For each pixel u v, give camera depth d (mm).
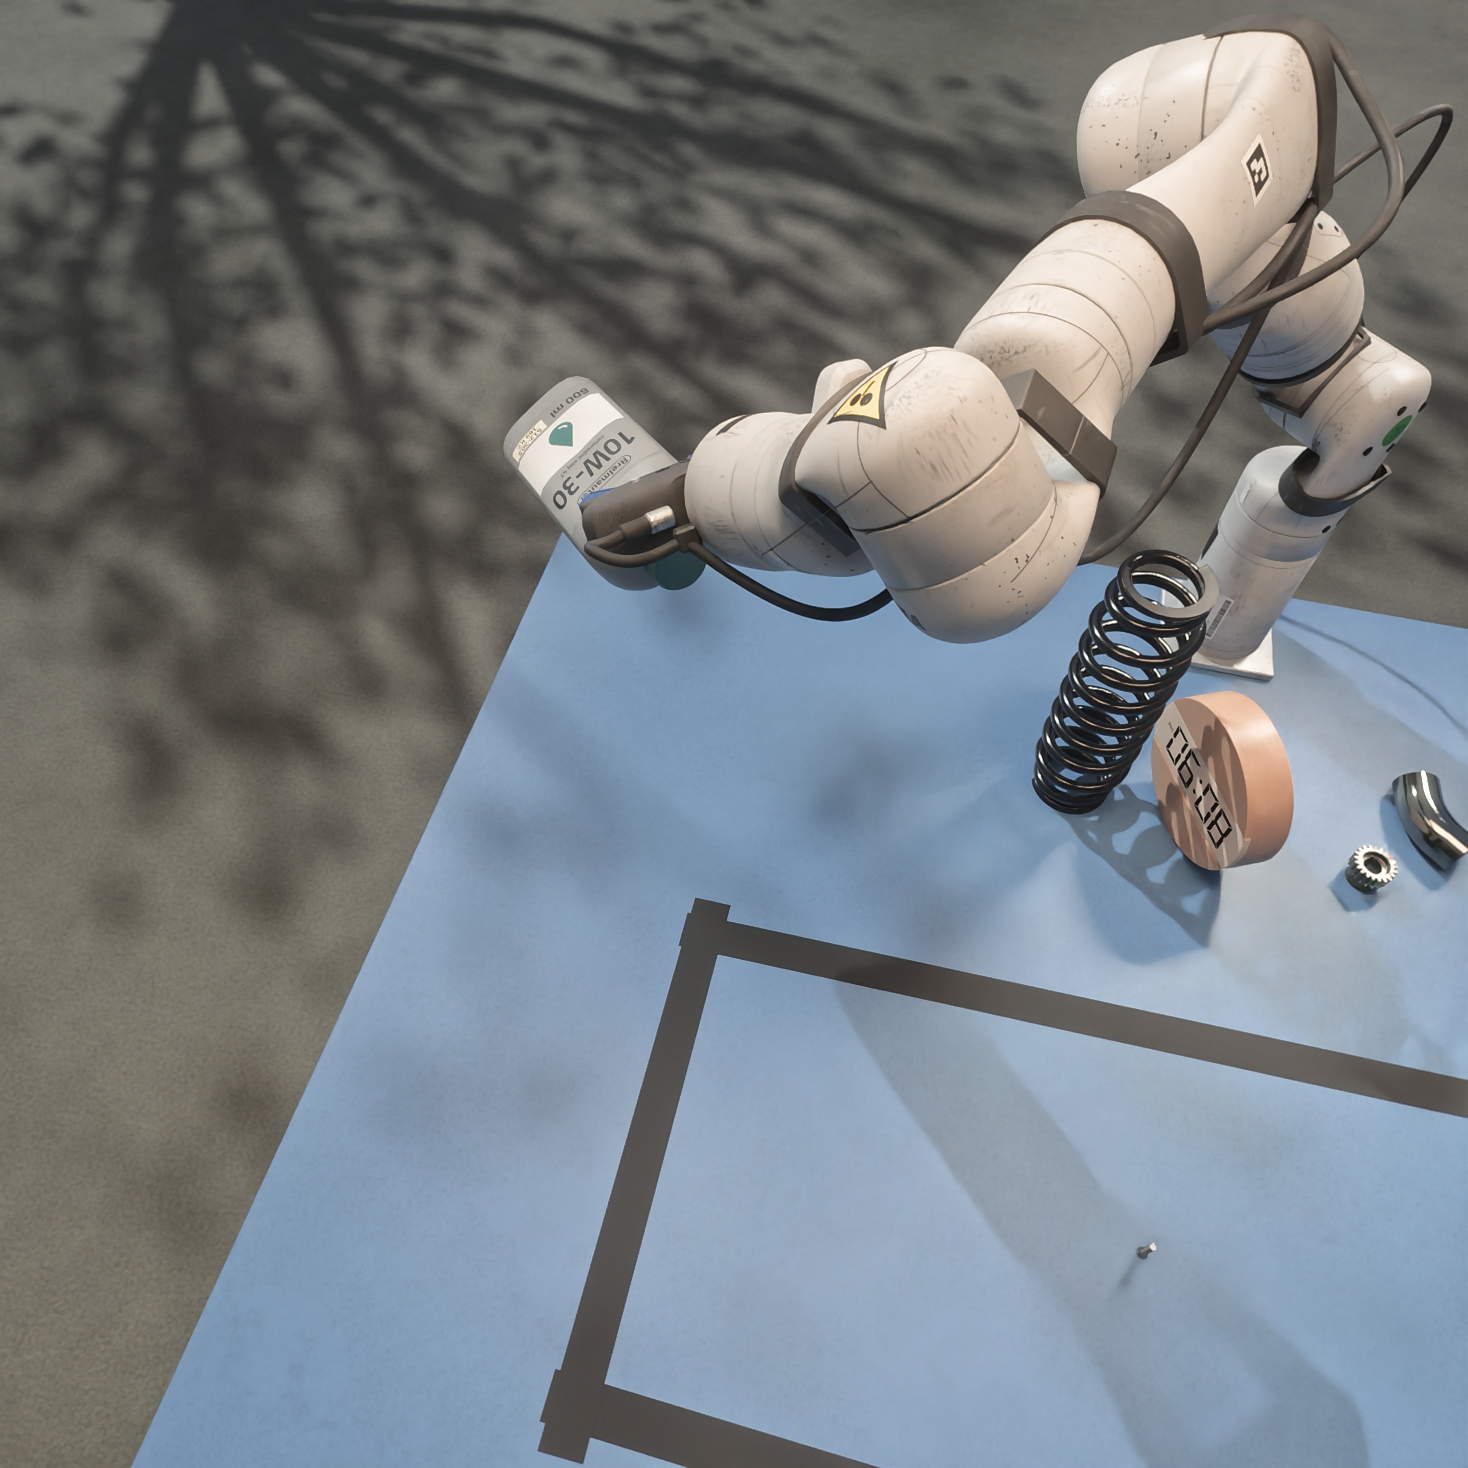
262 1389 746
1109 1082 865
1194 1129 845
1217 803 905
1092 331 404
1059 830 993
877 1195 817
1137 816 1002
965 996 905
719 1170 827
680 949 927
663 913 946
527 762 1032
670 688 1082
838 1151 835
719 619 1132
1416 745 1048
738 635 1120
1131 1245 799
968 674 1093
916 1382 750
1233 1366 756
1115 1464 724
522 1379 750
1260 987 910
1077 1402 743
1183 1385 749
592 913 945
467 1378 750
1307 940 934
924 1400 744
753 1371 753
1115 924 942
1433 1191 821
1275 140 484
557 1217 808
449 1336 764
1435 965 922
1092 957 925
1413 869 973
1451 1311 775
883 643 1115
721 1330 767
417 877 964
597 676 1090
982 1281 785
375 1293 779
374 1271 787
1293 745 1047
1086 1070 871
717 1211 811
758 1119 848
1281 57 490
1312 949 929
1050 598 390
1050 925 941
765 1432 733
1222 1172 828
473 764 1031
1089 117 543
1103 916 946
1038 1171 827
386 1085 862
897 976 914
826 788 1018
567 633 1121
